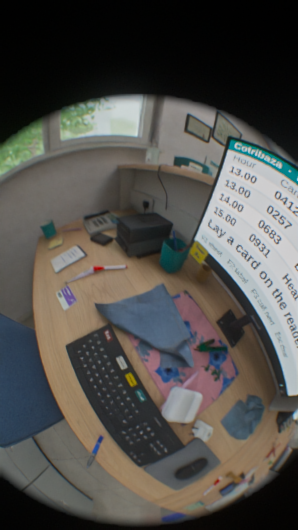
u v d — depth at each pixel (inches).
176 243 15.52
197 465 4.81
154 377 10.84
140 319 13.16
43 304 13.32
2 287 23.08
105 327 12.00
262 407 7.15
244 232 5.75
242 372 11.10
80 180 15.45
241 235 6.13
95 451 4.91
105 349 11.10
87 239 19.64
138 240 15.30
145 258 17.85
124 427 7.95
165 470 5.30
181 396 8.25
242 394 9.73
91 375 9.84
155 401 9.83
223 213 6.35
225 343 12.82
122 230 15.23
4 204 8.06
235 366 11.45
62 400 8.84
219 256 9.09
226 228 6.97
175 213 16.56
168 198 16.77
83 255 17.09
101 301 14.11
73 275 15.61
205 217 8.06
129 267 16.76
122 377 10.08
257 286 6.74
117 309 12.50
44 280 15.01
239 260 7.41
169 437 7.40
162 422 8.22
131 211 26.87
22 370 10.35
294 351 3.99
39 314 12.67
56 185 13.42
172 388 10.43
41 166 6.93
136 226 13.51
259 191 2.59
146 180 17.45
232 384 10.48
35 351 14.84
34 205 14.16
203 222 8.58
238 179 3.20
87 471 14.96
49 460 13.25
